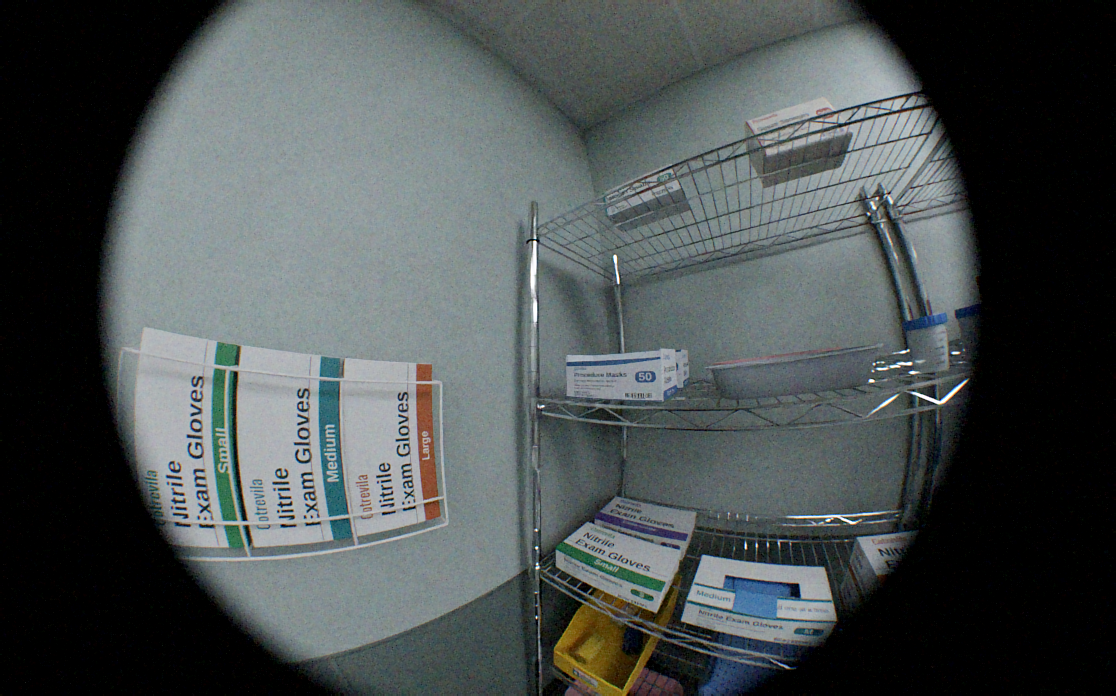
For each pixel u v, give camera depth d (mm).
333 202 296
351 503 191
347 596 160
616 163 953
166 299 99
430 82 456
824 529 235
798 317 442
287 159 233
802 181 437
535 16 546
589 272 845
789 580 131
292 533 125
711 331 618
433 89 462
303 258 258
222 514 76
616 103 936
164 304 97
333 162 294
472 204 515
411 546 270
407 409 285
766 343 498
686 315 681
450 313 437
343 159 307
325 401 211
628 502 531
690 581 421
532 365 472
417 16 423
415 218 408
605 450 743
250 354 157
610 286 895
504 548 392
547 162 785
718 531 438
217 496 81
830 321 375
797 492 332
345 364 241
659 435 662
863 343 299
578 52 694
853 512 196
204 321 142
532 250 532
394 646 151
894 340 233
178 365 88
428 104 449
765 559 310
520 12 528
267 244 217
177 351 89
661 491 603
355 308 312
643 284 802
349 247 314
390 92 374
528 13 532
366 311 325
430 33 461
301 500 151
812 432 355
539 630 298
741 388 254
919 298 183
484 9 504
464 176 508
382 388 268
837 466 277
